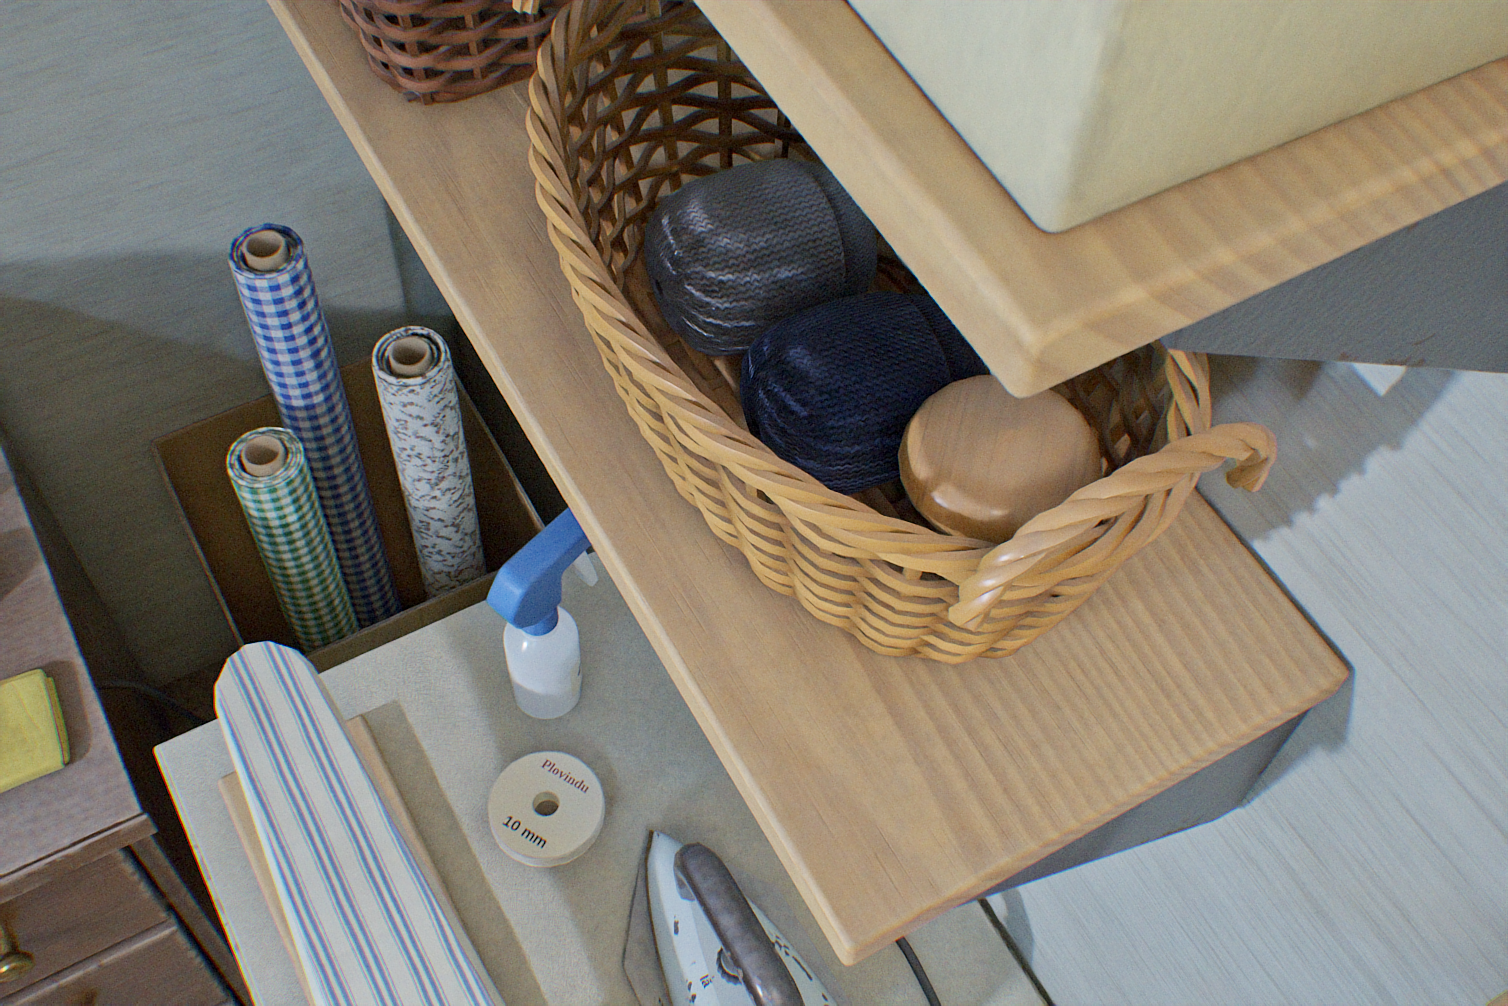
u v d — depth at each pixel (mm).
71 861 1097
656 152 694
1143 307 265
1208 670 566
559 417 613
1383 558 533
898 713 551
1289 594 588
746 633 565
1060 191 258
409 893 882
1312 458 545
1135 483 425
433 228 664
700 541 585
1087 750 546
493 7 670
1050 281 262
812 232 587
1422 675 539
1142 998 847
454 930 873
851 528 464
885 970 966
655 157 692
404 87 698
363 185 1534
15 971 1150
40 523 1428
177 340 1564
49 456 1595
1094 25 232
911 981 963
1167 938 792
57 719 1127
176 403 1629
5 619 1180
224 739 1029
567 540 934
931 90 280
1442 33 277
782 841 525
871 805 531
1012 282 262
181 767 1017
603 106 708
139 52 1303
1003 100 261
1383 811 589
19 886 1088
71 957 1238
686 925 921
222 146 1416
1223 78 254
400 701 1049
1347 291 315
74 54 1274
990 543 464
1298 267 284
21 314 1443
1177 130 259
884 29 287
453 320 1749
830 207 593
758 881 979
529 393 619
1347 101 279
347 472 1607
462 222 666
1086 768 543
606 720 1048
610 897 983
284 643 1976
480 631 1080
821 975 949
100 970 1278
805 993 901
